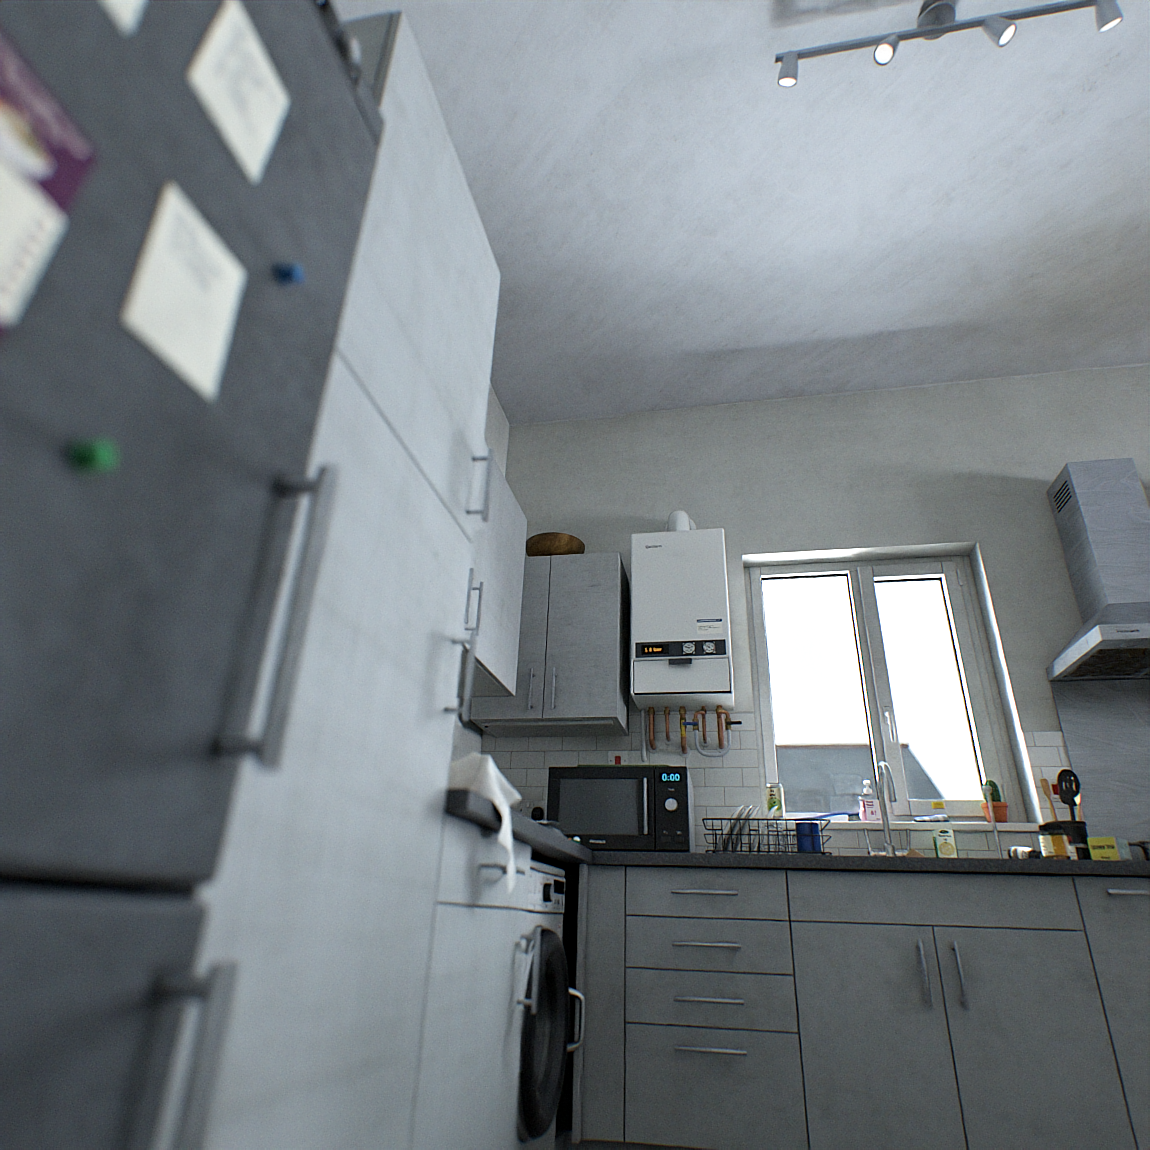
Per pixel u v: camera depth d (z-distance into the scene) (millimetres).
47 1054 479
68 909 500
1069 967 2028
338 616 952
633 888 2332
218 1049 548
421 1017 1130
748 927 2223
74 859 506
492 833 1511
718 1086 2069
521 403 3814
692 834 2610
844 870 2263
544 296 3152
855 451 3500
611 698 2872
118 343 570
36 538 492
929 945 2113
